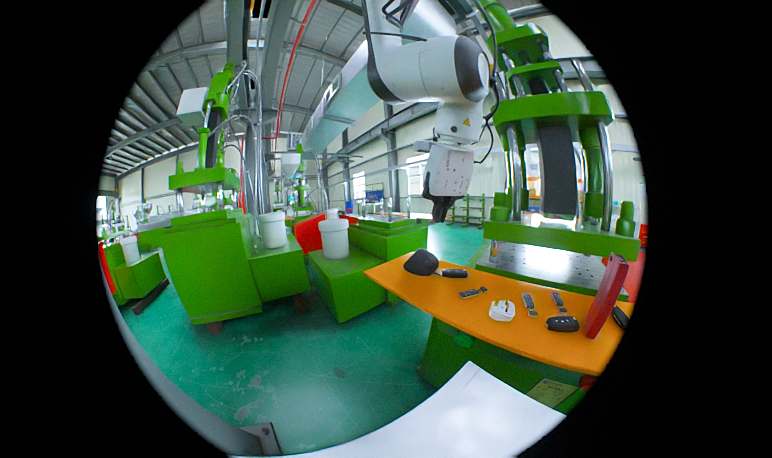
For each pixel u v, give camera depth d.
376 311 1.243
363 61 1.207
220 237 0.797
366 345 0.865
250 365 0.532
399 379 0.579
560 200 0.250
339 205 13.458
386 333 0.973
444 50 0.087
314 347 0.821
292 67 4.540
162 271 0.839
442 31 0.720
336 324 1.080
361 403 0.436
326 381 0.563
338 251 1.308
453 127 0.190
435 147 0.243
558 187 0.251
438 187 0.268
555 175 0.252
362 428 0.290
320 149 4.215
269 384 0.450
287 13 0.745
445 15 0.563
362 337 0.943
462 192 0.283
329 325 1.064
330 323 1.088
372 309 1.274
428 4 0.448
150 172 3.796
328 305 1.177
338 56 4.478
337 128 2.952
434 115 4.986
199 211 0.995
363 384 0.558
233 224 0.861
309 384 0.523
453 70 0.099
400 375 0.606
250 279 0.952
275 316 1.088
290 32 1.244
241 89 2.160
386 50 0.130
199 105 0.610
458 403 0.081
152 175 4.027
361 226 1.562
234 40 0.786
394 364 0.692
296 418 0.292
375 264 1.184
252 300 0.953
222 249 0.808
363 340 0.913
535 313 0.155
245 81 2.247
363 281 1.126
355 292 1.089
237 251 0.887
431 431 0.055
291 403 0.373
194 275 0.639
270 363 0.604
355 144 8.858
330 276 1.000
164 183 5.134
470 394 0.087
